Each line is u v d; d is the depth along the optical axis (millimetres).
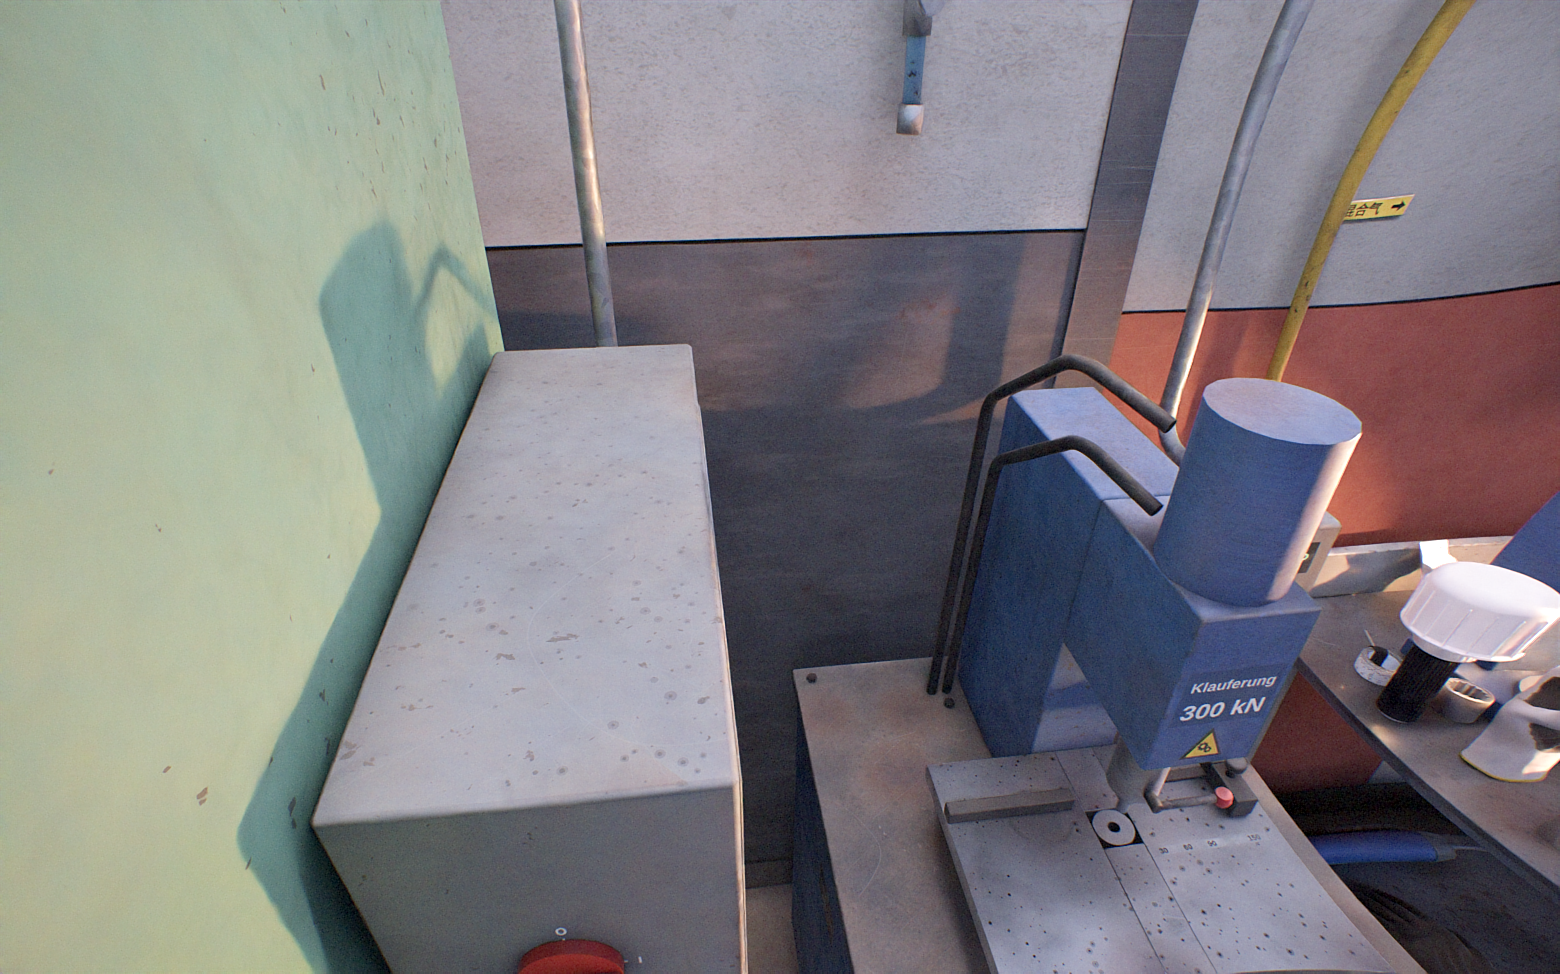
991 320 1143
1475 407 1346
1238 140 950
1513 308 1247
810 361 1142
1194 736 759
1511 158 1116
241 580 340
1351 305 1214
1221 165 1058
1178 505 695
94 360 267
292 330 401
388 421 531
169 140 318
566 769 384
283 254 395
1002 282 1114
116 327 277
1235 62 988
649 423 680
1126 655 795
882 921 983
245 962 328
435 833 371
